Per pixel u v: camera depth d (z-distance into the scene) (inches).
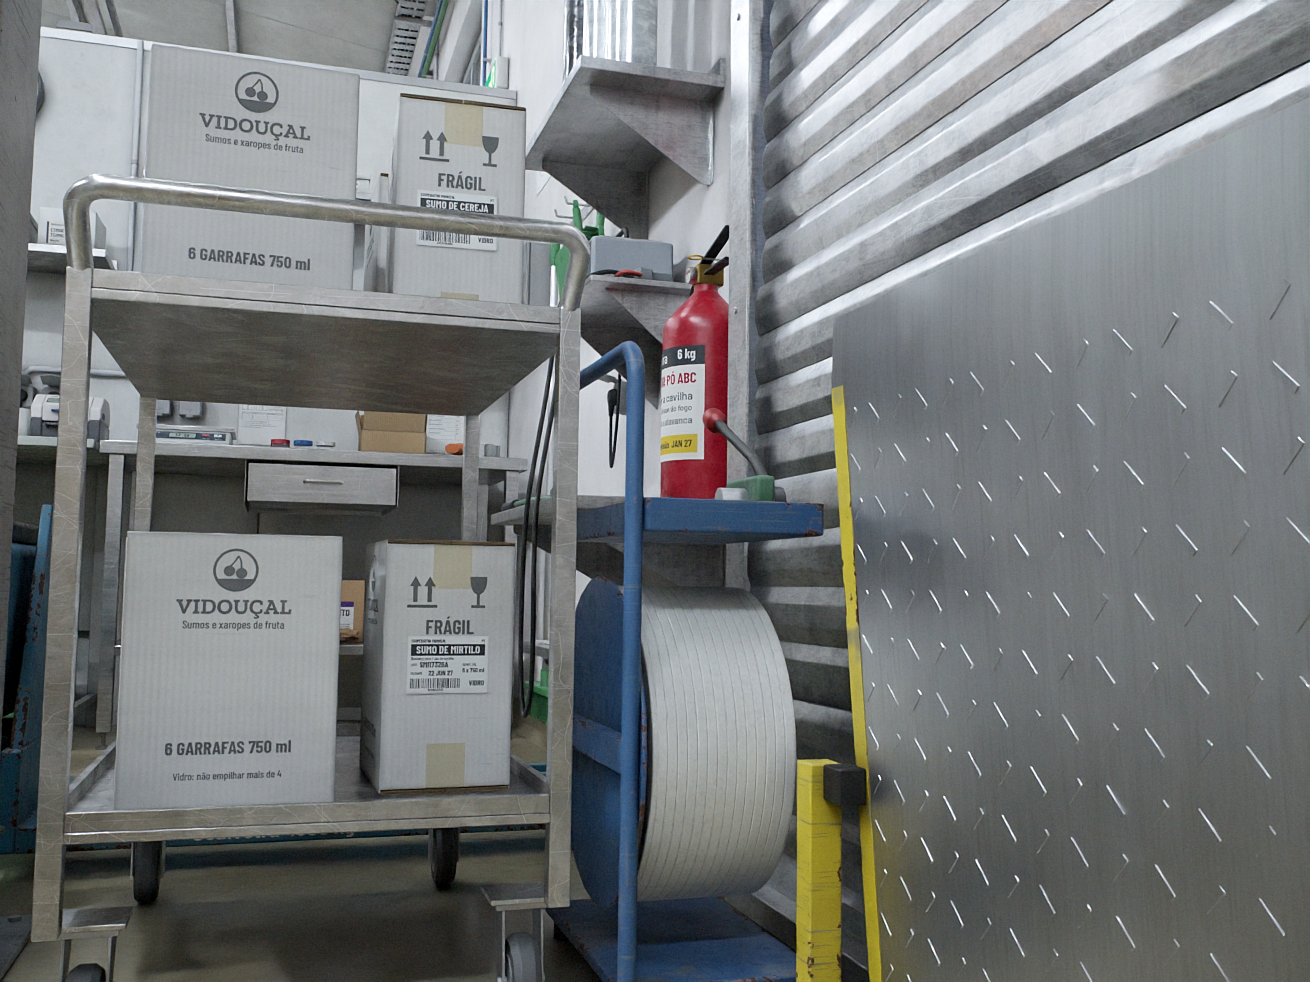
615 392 115.81
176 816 49.73
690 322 84.04
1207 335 32.86
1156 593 35.13
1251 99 39.32
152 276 50.92
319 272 56.79
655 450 110.71
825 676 66.48
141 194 48.37
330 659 55.71
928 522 47.20
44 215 155.62
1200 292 33.05
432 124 60.56
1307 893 30.32
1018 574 41.61
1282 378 30.44
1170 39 43.76
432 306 54.32
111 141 168.49
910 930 49.66
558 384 55.81
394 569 59.14
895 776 50.48
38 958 62.83
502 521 108.71
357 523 174.68
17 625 85.46
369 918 71.15
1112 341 36.55
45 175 165.68
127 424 166.53
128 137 169.18
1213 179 32.68
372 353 61.41
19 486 159.93
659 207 112.32
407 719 58.84
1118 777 37.02
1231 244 31.93
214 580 54.40
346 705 172.46
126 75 169.68
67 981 48.52
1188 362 33.57
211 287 51.59
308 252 56.68
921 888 48.75
